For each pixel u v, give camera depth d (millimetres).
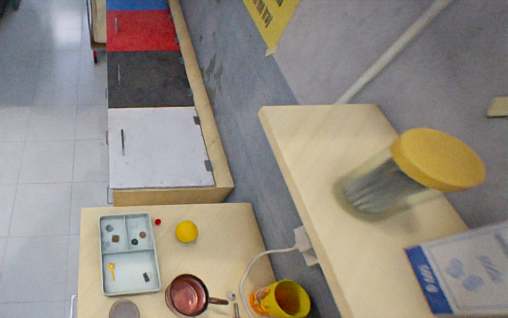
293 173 346
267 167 709
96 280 680
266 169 714
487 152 293
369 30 421
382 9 400
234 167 902
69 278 1453
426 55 346
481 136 297
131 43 1318
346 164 354
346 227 308
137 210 781
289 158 358
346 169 350
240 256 714
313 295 558
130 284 672
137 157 961
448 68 324
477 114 300
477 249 233
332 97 495
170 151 976
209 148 984
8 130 1994
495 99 284
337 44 481
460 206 317
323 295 531
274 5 657
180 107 1092
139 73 1201
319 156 360
